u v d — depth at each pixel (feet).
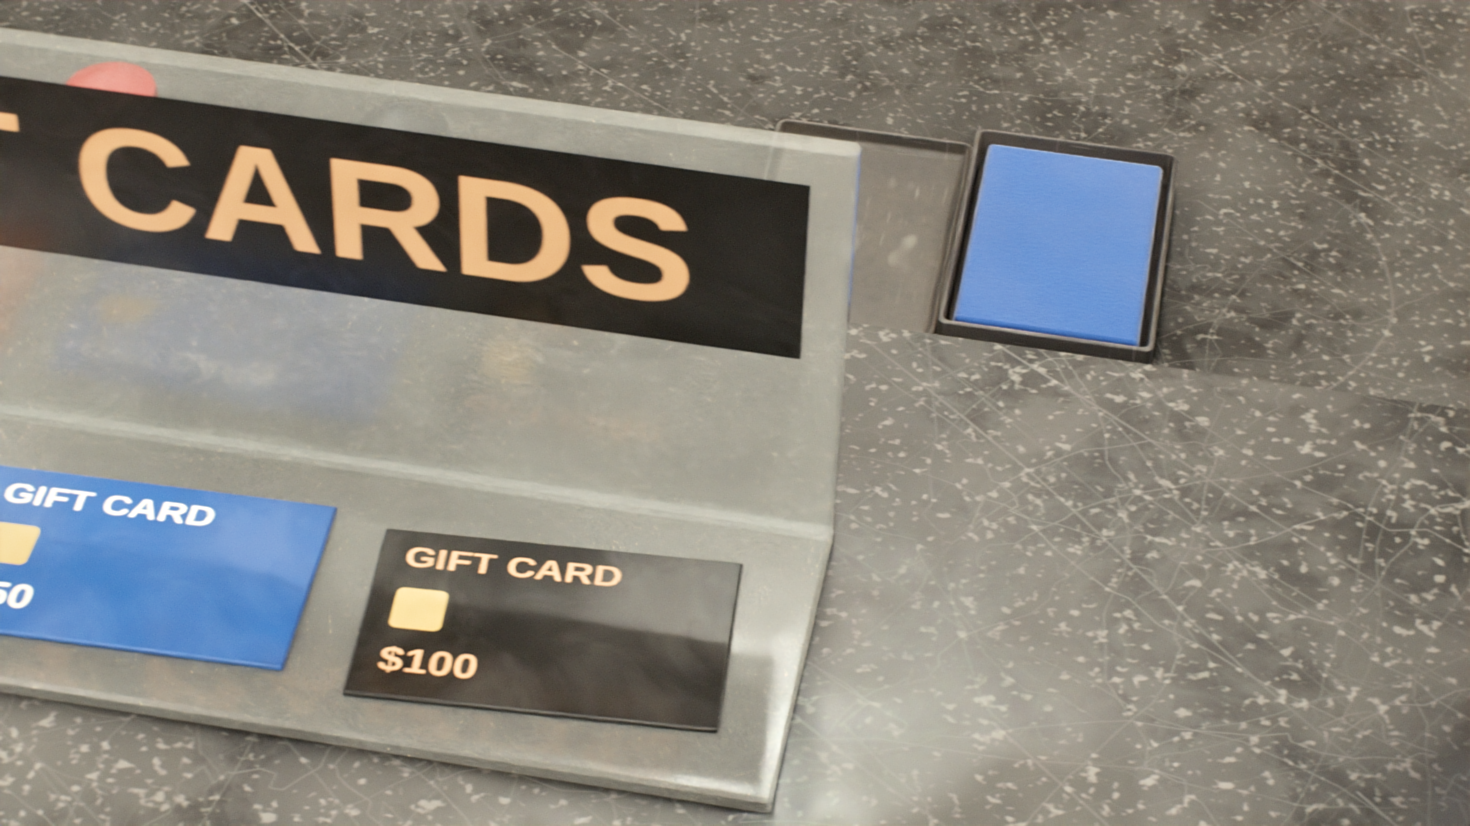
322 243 2.482
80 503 2.585
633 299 2.463
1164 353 3.654
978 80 4.026
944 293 3.638
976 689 2.495
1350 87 4.039
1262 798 2.422
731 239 2.408
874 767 2.433
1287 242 3.808
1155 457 2.695
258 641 2.479
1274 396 2.756
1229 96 4.017
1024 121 3.967
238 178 2.455
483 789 2.405
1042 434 2.712
